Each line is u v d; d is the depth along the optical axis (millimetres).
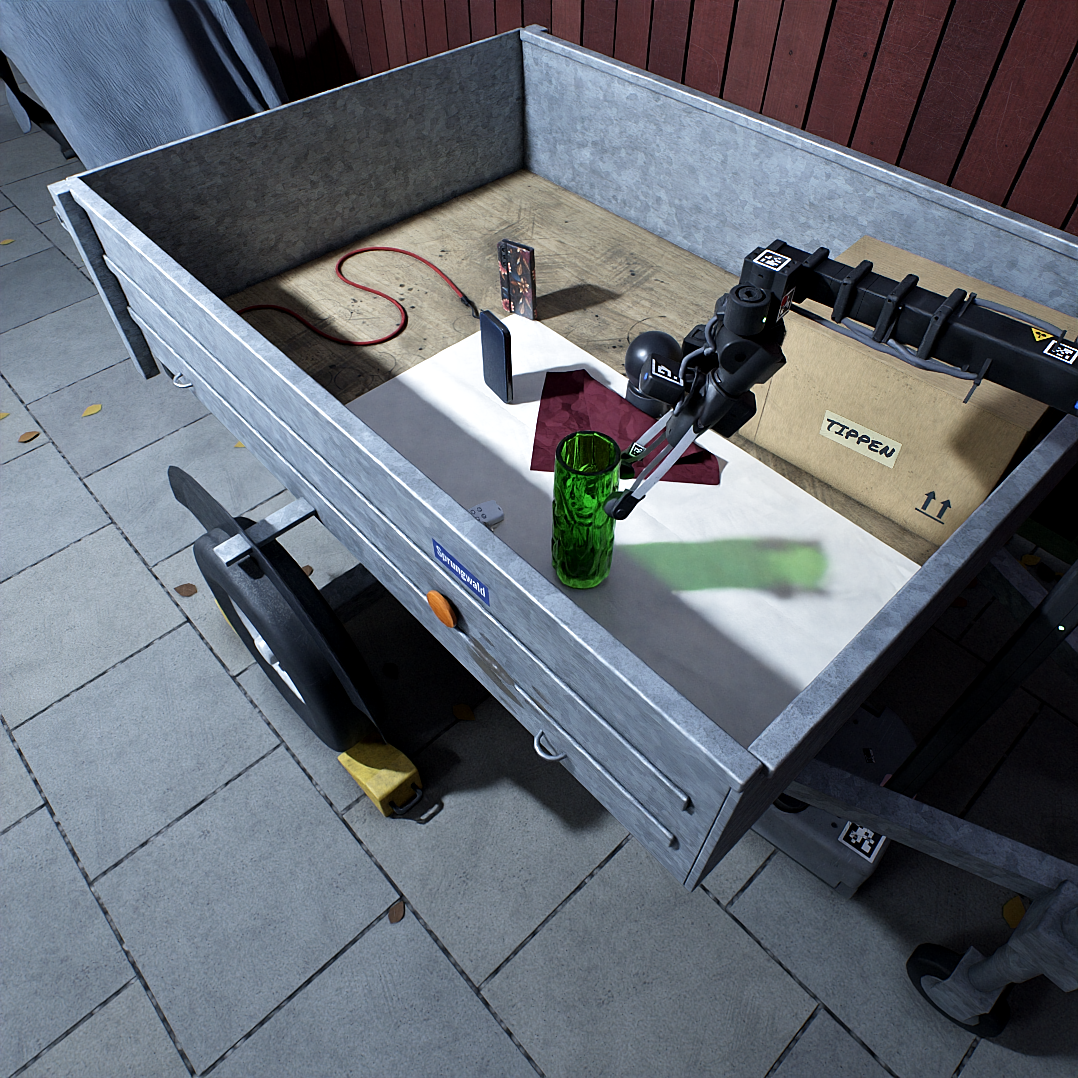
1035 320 753
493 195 1949
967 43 1434
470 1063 1219
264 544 1236
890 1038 1237
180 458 2075
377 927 1345
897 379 1117
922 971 1222
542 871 1403
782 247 859
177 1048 1233
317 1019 1257
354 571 1500
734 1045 1232
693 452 1325
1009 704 1609
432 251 1785
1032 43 1362
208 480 2023
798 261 815
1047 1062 1214
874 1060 1218
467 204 1921
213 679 1653
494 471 1338
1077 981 930
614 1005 1269
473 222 1866
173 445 2107
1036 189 1479
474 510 1263
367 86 1622
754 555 1220
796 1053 1225
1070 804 1475
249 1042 1237
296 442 1117
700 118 1576
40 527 1924
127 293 1458
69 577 1826
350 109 1626
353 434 929
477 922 1350
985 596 1781
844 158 1393
